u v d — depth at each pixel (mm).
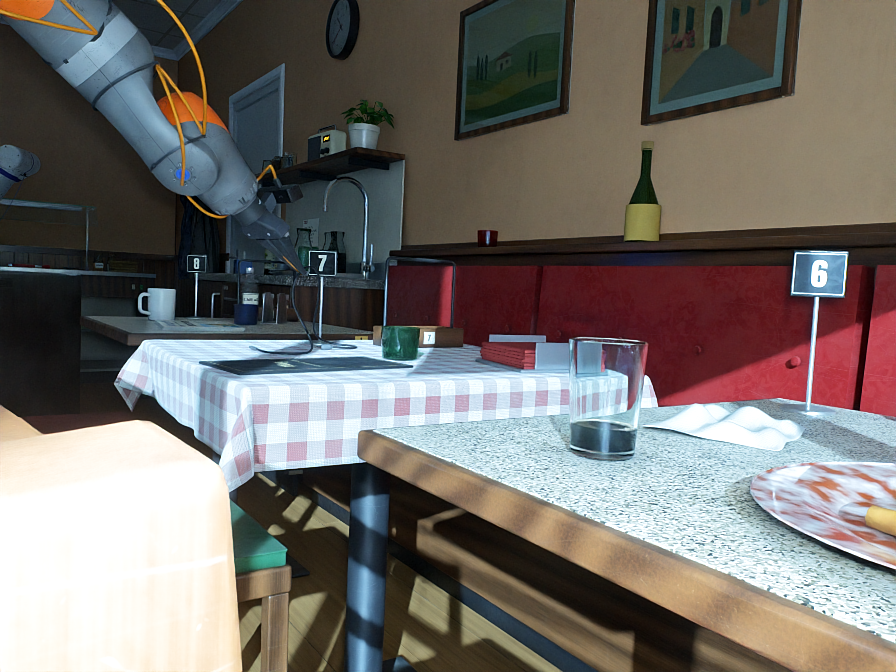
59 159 6021
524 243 2475
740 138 1817
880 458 683
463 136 2766
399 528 2256
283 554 1131
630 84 2114
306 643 1781
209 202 1270
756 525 459
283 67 4349
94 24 1071
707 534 437
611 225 2174
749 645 355
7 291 2505
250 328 2049
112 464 76
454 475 566
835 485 523
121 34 1099
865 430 833
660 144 2023
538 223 2449
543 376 1184
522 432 723
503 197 2607
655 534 432
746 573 378
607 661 1532
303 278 2915
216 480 77
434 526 2089
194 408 1086
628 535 431
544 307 2200
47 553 67
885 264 1446
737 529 449
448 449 631
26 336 2612
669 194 1997
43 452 81
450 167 2890
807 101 1676
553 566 1670
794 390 1537
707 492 532
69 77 1109
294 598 2028
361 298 3077
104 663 71
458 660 1733
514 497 506
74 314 2883
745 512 486
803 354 1526
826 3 1642
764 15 1748
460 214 2832
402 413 1018
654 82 2021
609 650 1527
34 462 78
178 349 1355
